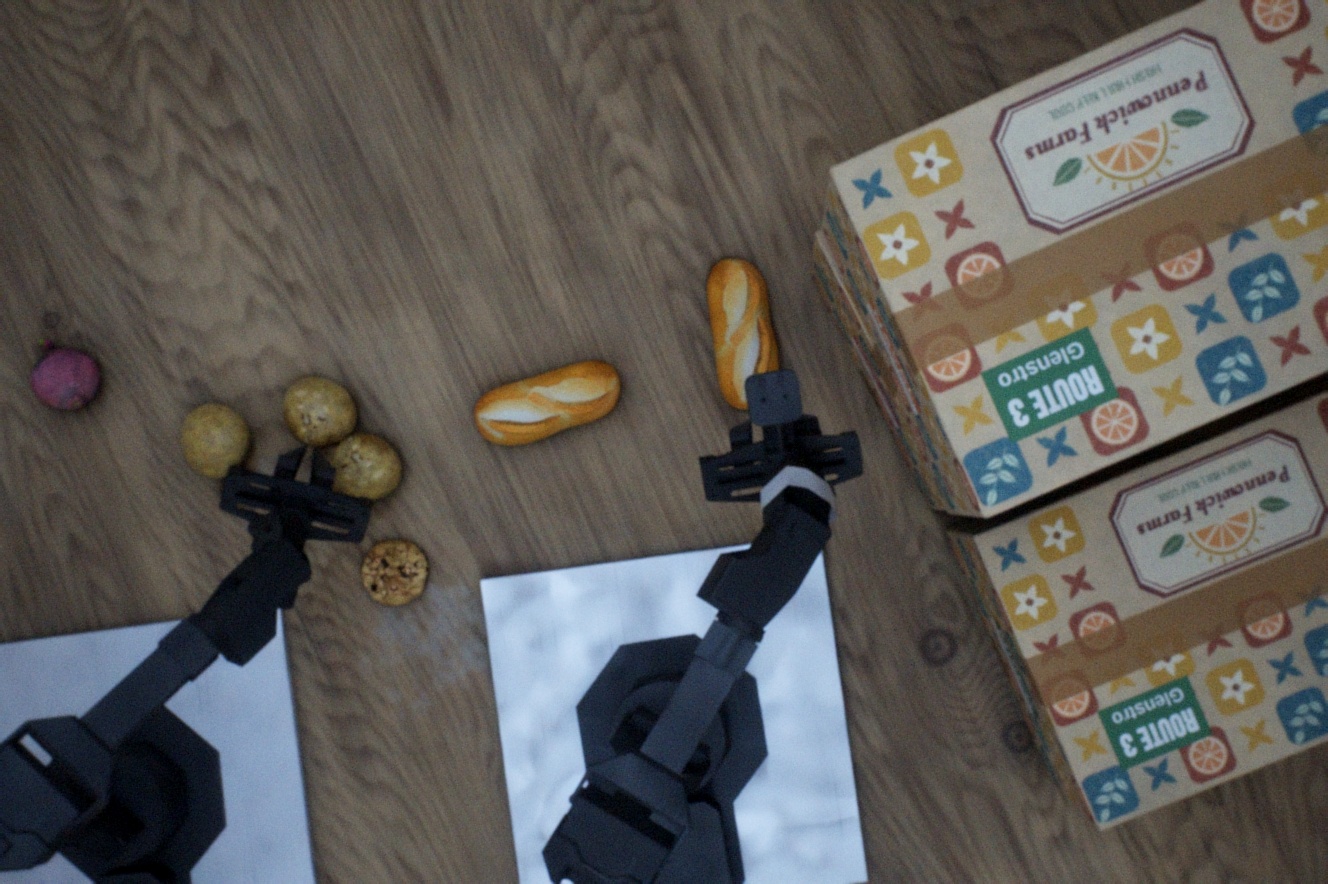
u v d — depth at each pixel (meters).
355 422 1.884
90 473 1.931
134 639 1.905
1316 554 1.550
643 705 1.780
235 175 1.931
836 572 1.867
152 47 1.942
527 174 1.907
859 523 1.867
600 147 1.902
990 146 1.295
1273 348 1.275
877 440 1.869
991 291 1.292
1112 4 1.866
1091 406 1.283
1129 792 1.555
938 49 1.878
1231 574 1.554
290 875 1.884
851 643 1.864
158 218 1.935
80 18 1.950
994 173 1.294
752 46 1.893
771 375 1.484
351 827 1.896
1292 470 1.554
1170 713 1.554
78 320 1.938
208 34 1.938
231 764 1.892
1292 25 1.282
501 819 1.885
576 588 1.871
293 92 1.929
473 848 1.886
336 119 1.924
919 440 1.537
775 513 1.458
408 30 1.922
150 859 1.886
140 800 1.815
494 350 1.903
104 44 1.947
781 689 1.852
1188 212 1.283
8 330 1.944
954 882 1.847
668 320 1.890
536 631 1.873
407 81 1.920
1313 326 1.274
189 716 1.898
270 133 1.929
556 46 1.909
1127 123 1.289
